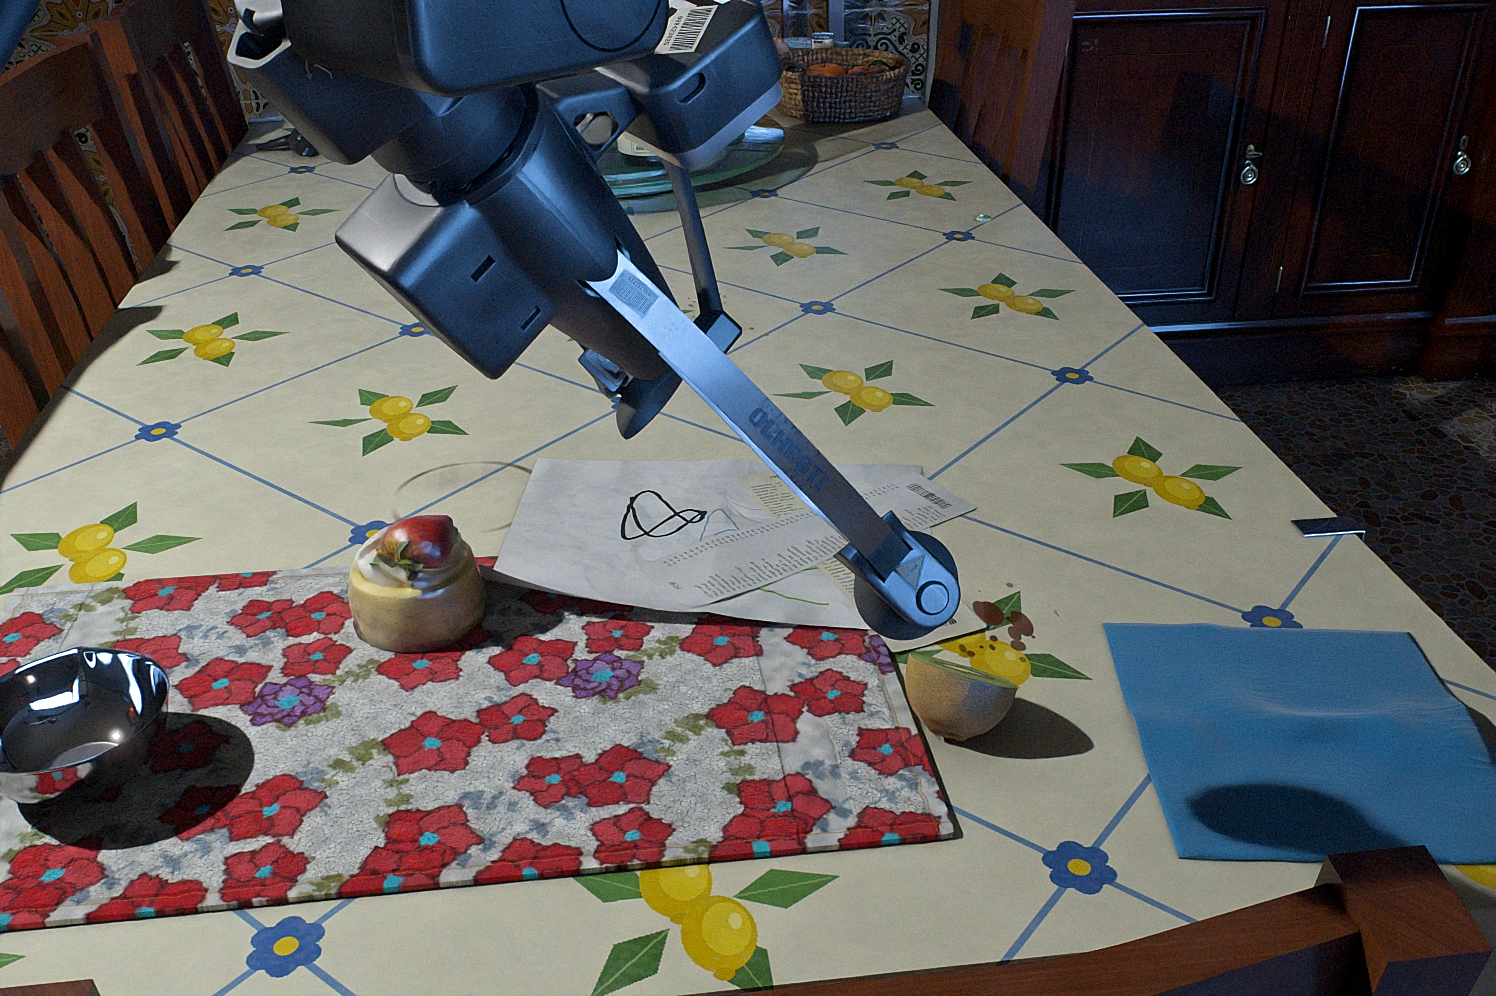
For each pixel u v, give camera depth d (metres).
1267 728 0.721
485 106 0.359
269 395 1.108
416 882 0.634
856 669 0.775
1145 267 2.777
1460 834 0.659
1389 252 2.830
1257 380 2.906
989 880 0.637
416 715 0.741
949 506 0.941
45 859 0.649
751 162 1.558
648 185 1.485
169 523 0.930
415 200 0.381
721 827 0.664
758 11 0.402
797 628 0.810
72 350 1.385
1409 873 0.392
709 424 1.056
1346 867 0.393
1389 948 0.372
